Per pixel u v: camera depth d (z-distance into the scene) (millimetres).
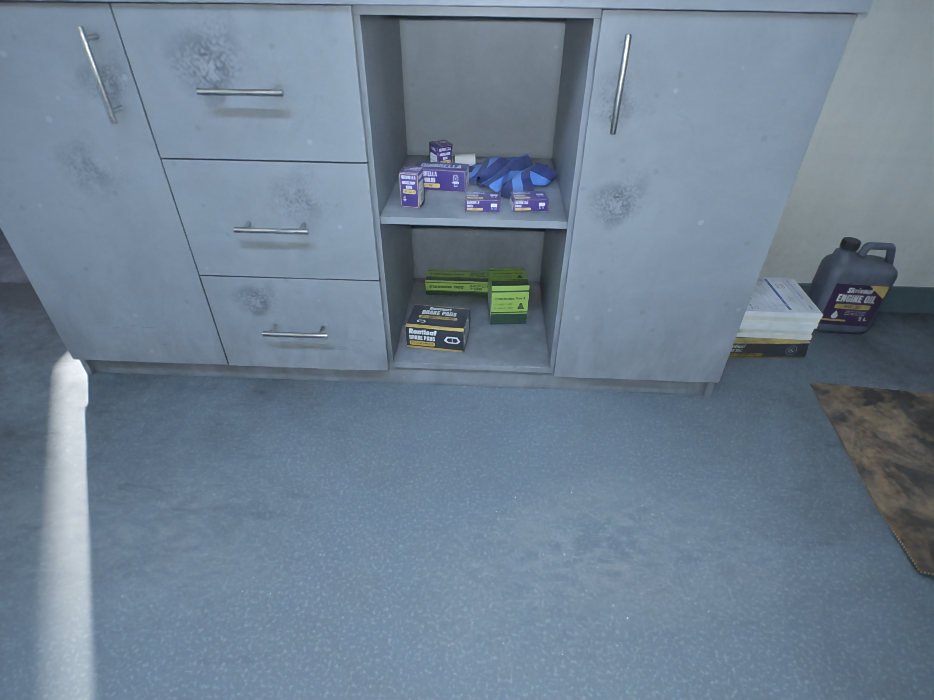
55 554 1114
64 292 1379
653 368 1441
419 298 1762
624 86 1032
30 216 1254
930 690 924
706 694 917
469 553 1126
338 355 1463
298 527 1172
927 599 1054
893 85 1471
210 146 1138
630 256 1247
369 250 1268
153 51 1033
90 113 1108
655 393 1532
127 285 1358
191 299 1375
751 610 1034
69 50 1038
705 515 1206
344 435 1391
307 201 1202
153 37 1018
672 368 1438
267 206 1213
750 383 1571
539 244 1771
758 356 1664
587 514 1205
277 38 1010
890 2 1359
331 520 1187
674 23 967
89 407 1465
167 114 1102
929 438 1394
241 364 1498
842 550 1138
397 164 1453
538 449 1359
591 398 1513
